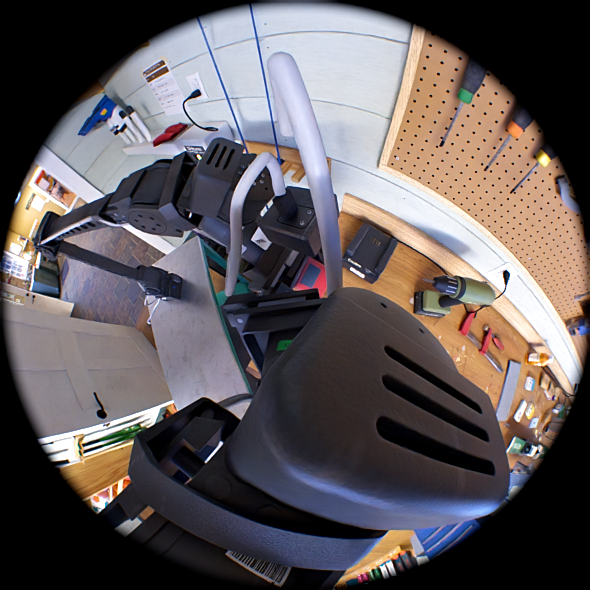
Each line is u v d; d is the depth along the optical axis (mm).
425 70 102
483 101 83
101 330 1027
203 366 596
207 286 662
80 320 898
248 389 587
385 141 315
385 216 534
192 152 505
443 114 162
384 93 201
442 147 226
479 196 253
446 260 514
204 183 112
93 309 1762
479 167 200
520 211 186
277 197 96
